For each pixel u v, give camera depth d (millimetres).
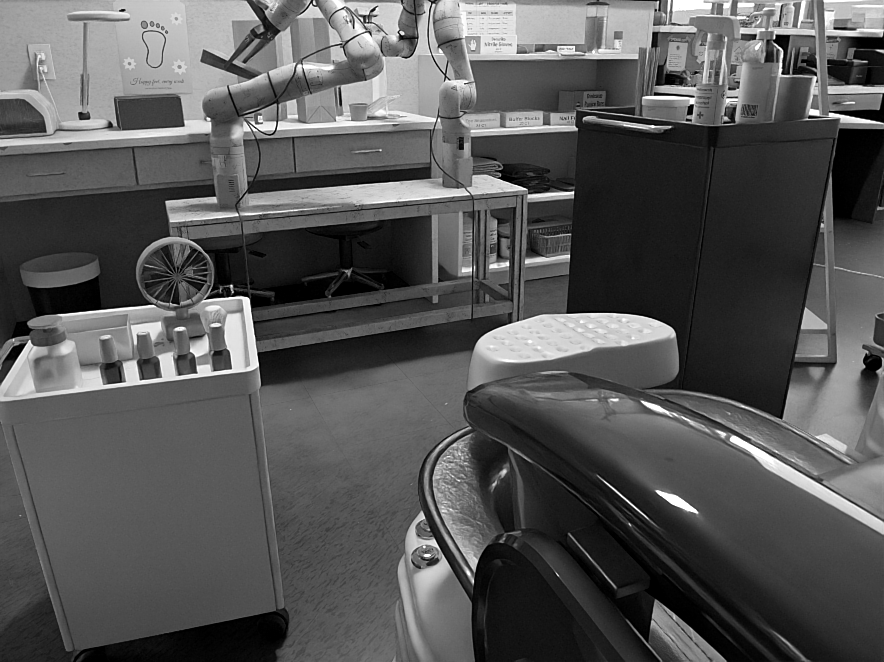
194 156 2227
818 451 926
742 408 1038
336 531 1464
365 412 1943
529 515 409
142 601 1075
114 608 1065
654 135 1295
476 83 3003
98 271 2382
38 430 934
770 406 1539
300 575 1340
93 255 2427
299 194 2182
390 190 2231
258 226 1949
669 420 335
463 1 2877
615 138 1395
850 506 260
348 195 2161
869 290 2888
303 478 1646
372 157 2466
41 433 937
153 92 2530
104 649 1126
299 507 1541
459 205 2166
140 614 1082
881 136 3852
